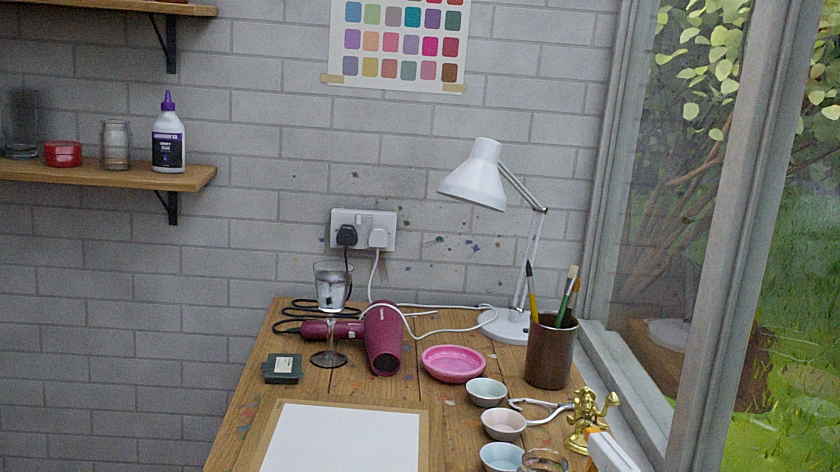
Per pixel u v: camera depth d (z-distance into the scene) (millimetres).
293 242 1706
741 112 1003
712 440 1110
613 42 1593
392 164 1661
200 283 1728
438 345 1447
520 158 1665
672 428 1156
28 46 1569
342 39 1581
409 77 1607
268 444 1111
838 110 2576
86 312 1741
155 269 1716
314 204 1682
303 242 1707
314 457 1087
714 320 1055
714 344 1065
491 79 1614
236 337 1769
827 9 2648
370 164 1660
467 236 1713
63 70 1585
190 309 1746
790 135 982
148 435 1837
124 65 1585
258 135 1635
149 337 1763
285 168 1657
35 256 1700
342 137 1641
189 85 1601
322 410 1217
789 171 3680
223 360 1785
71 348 1766
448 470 1097
